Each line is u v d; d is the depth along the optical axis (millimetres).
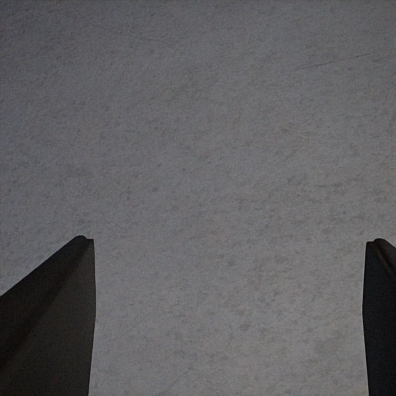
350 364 362
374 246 115
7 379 77
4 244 515
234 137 452
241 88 464
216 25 496
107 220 476
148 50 519
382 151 398
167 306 428
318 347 373
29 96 565
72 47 563
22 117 560
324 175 411
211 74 481
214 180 447
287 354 380
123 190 480
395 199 384
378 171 395
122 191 480
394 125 401
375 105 412
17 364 80
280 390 374
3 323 85
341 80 429
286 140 432
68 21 578
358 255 382
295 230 406
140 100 504
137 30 534
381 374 106
